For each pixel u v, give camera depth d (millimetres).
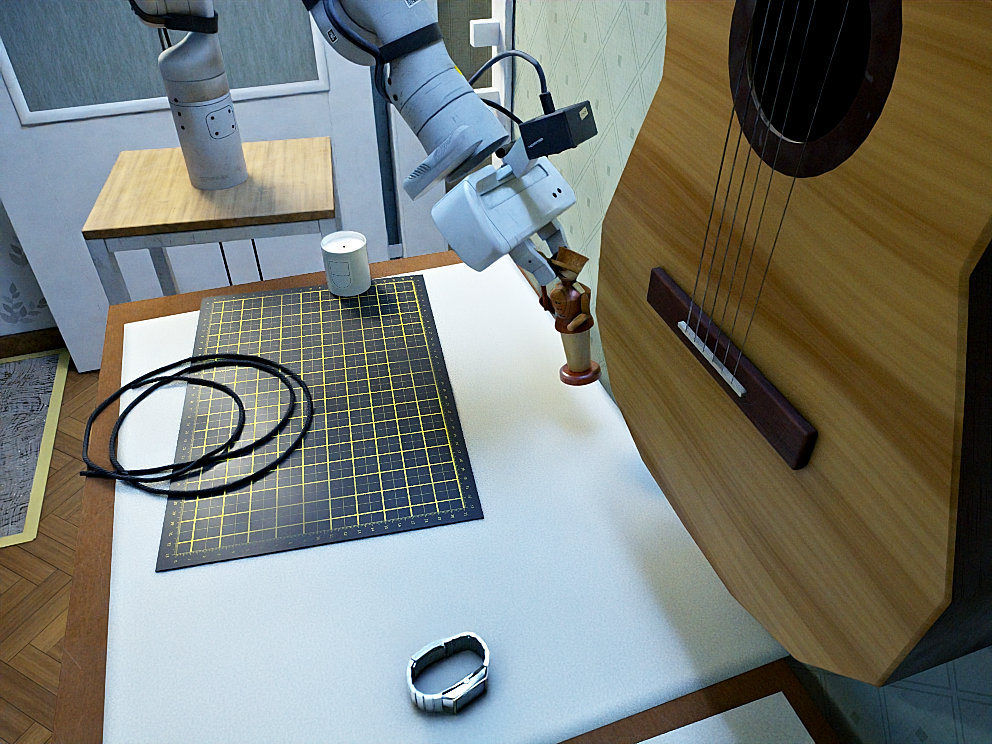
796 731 556
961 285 280
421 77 672
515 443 794
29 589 1568
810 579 406
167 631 617
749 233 399
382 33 656
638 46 715
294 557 677
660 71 686
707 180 427
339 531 697
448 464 766
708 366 450
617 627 625
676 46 431
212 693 576
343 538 691
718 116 405
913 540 327
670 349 509
